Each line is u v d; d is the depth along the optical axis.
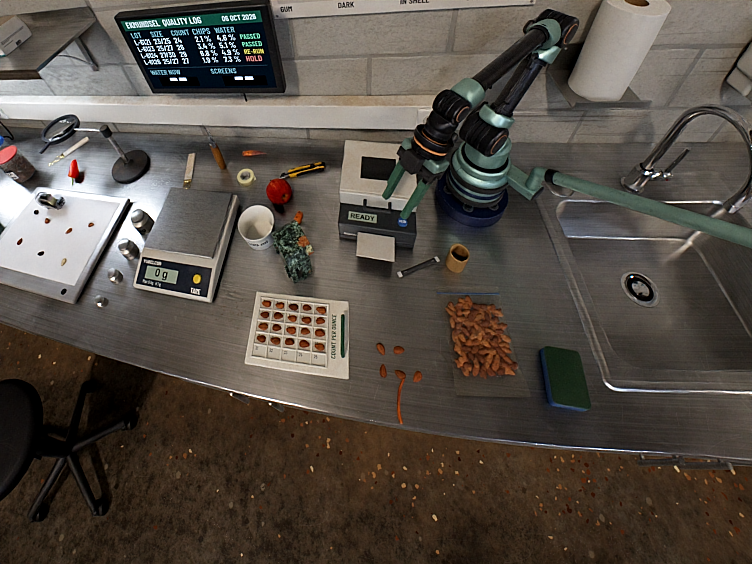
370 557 0.873
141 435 1.226
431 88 0.927
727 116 0.540
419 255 0.794
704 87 0.744
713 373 0.490
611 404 0.507
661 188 0.774
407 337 0.669
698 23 0.658
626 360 0.650
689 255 0.768
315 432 1.154
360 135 1.105
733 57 0.681
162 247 0.869
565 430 0.499
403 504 0.956
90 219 1.031
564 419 0.511
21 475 0.821
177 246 0.864
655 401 0.491
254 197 1.016
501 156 0.702
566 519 0.833
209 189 1.070
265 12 0.782
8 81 1.328
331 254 0.839
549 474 0.925
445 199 0.847
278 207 0.975
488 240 0.786
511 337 0.627
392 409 0.582
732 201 0.523
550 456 0.958
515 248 0.758
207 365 0.695
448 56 0.852
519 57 0.566
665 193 0.762
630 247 0.825
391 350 0.657
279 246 0.749
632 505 0.812
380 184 0.821
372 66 0.921
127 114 1.205
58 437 1.249
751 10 0.611
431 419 0.558
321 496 1.012
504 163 0.732
